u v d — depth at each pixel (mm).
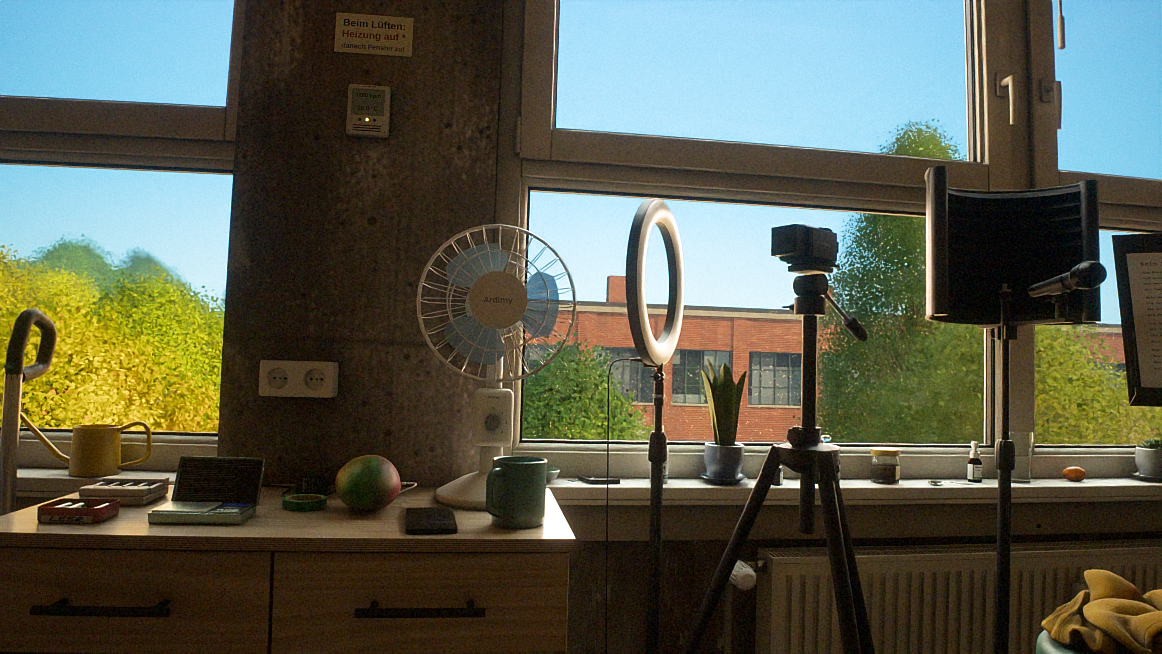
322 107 1373
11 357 1297
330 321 1355
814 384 1177
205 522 982
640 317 1341
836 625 1609
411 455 1362
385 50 1393
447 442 1373
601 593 1671
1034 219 1554
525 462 1038
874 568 1628
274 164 1356
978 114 1930
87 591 902
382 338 1366
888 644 1623
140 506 1081
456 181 1401
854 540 1761
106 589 906
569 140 1748
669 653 1685
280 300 1345
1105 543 1777
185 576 920
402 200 1385
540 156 1736
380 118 1364
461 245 1395
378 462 1107
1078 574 1703
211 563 925
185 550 922
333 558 946
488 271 1204
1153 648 933
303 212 1359
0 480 1284
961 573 1658
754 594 1720
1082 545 1753
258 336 1336
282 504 1112
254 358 1333
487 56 1422
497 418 1217
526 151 1732
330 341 1353
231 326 1330
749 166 1806
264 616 930
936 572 1649
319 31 1380
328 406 1347
